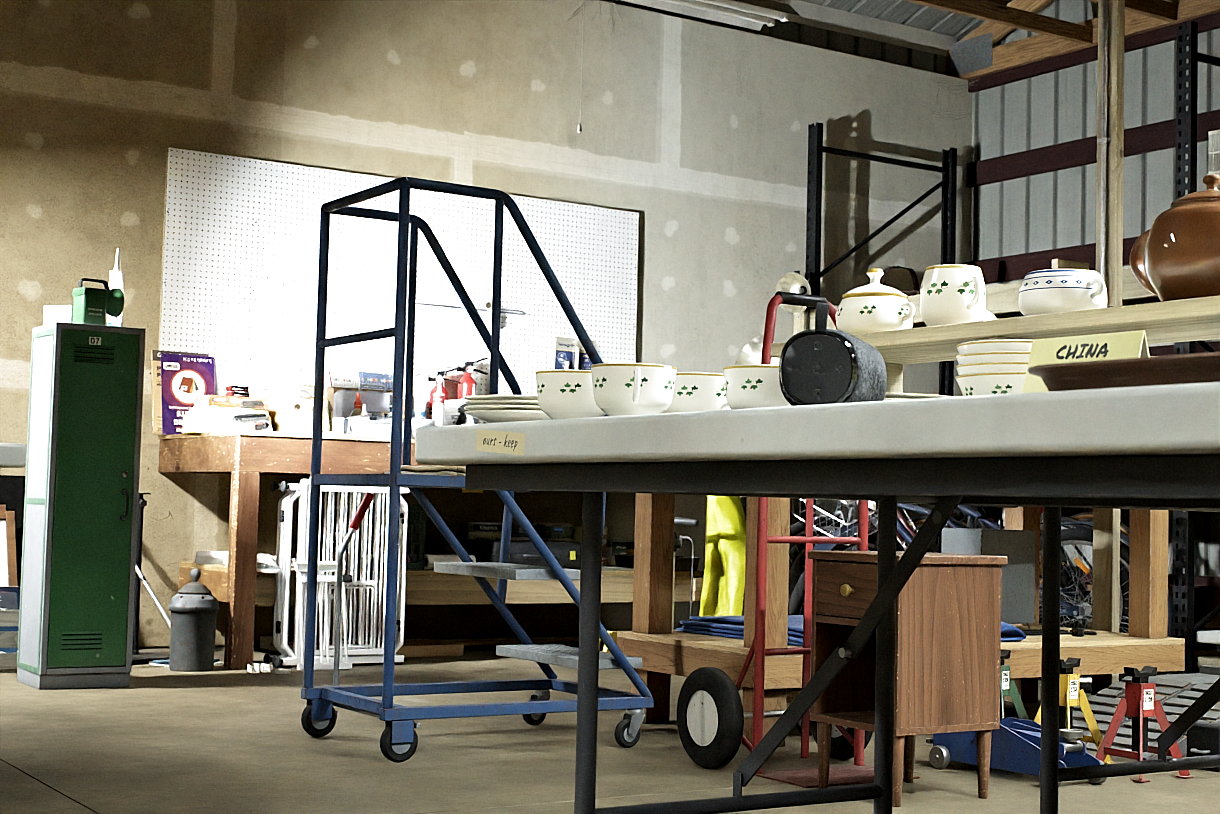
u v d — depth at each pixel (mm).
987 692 3952
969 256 9976
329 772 4090
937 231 9845
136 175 7313
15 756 4210
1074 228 9324
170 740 4556
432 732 4853
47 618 5661
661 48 8831
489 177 8252
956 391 9882
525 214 8327
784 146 9252
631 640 5204
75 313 5873
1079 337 1616
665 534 5232
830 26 9640
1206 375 1158
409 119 8029
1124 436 1166
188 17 7463
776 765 4393
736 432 1533
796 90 9311
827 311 1583
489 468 1991
